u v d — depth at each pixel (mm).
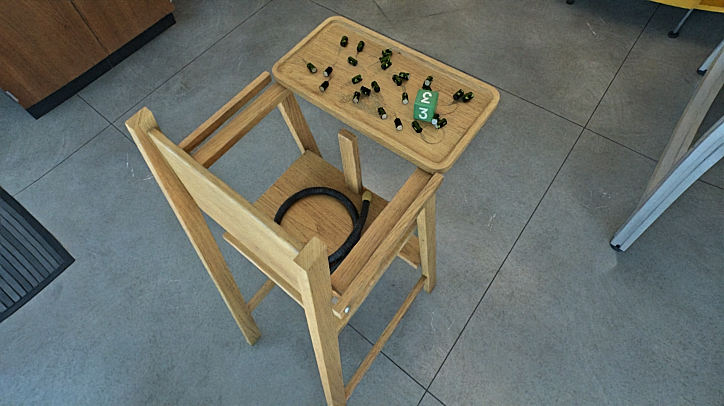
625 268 1414
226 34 2258
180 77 2097
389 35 2157
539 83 1900
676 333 1295
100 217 1677
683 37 1990
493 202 1587
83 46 1951
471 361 1292
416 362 1301
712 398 1207
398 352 1321
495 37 2089
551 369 1263
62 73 1934
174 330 1409
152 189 1734
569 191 1589
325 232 939
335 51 925
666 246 1445
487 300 1389
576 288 1390
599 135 1720
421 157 740
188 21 2347
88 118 1988
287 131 1854
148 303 1467
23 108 1964
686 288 1365
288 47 2163
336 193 973
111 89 2087
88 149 1880
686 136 1411
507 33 2099
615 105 1800
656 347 1276
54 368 1371
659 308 1336
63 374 1358
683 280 1379
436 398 1243
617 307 1347
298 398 1270
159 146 679
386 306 1401
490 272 1440
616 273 1407
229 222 727
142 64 2174
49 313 1473
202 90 2034
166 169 739
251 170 1751
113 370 1352
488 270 1444
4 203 1741
